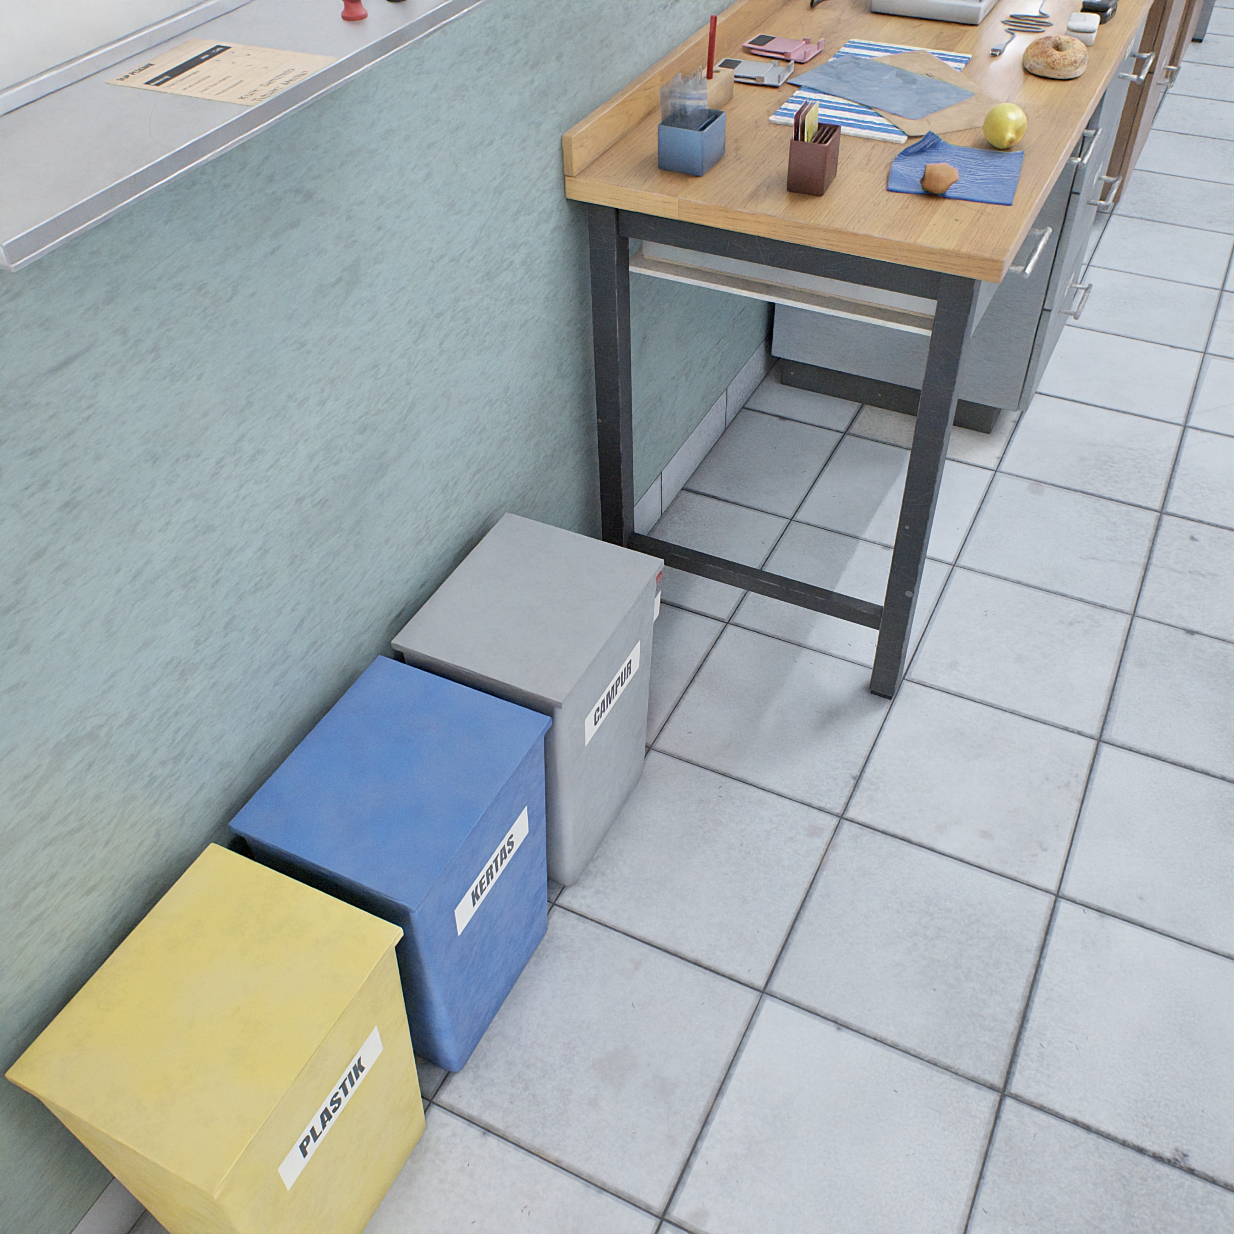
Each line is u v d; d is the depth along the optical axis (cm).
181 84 80.1
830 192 143.9
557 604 143.1
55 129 75.0
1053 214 202.3
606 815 164.2
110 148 72.6
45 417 89.0
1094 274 281.4
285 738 130.2
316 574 126.4
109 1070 102.0
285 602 122.9
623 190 146.6
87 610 98.5
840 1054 143.9
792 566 208.4
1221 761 175.1
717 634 196.5
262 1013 105.5
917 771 174.9
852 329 233.2
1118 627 195.7
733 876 162.5
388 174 117.4
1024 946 153.8
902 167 147.9
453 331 136.6
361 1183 124.6
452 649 138.0
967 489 223.0
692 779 174.7
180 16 87.1
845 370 239.8
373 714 130.9
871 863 163.5
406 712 131.0
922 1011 147.6
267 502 115.5
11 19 75.9
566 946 155.2
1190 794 170.9
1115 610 198.7
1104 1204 130.8
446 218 128.7
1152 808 169.2
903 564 166.6
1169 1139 135.7
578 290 162.1
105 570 99.0
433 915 118.5
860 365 237.5
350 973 108.2
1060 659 190.7
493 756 126.3
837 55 176.6
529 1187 133.4
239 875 116.1
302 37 86.6
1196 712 182.0
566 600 143.6
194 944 110.7
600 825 163.1
